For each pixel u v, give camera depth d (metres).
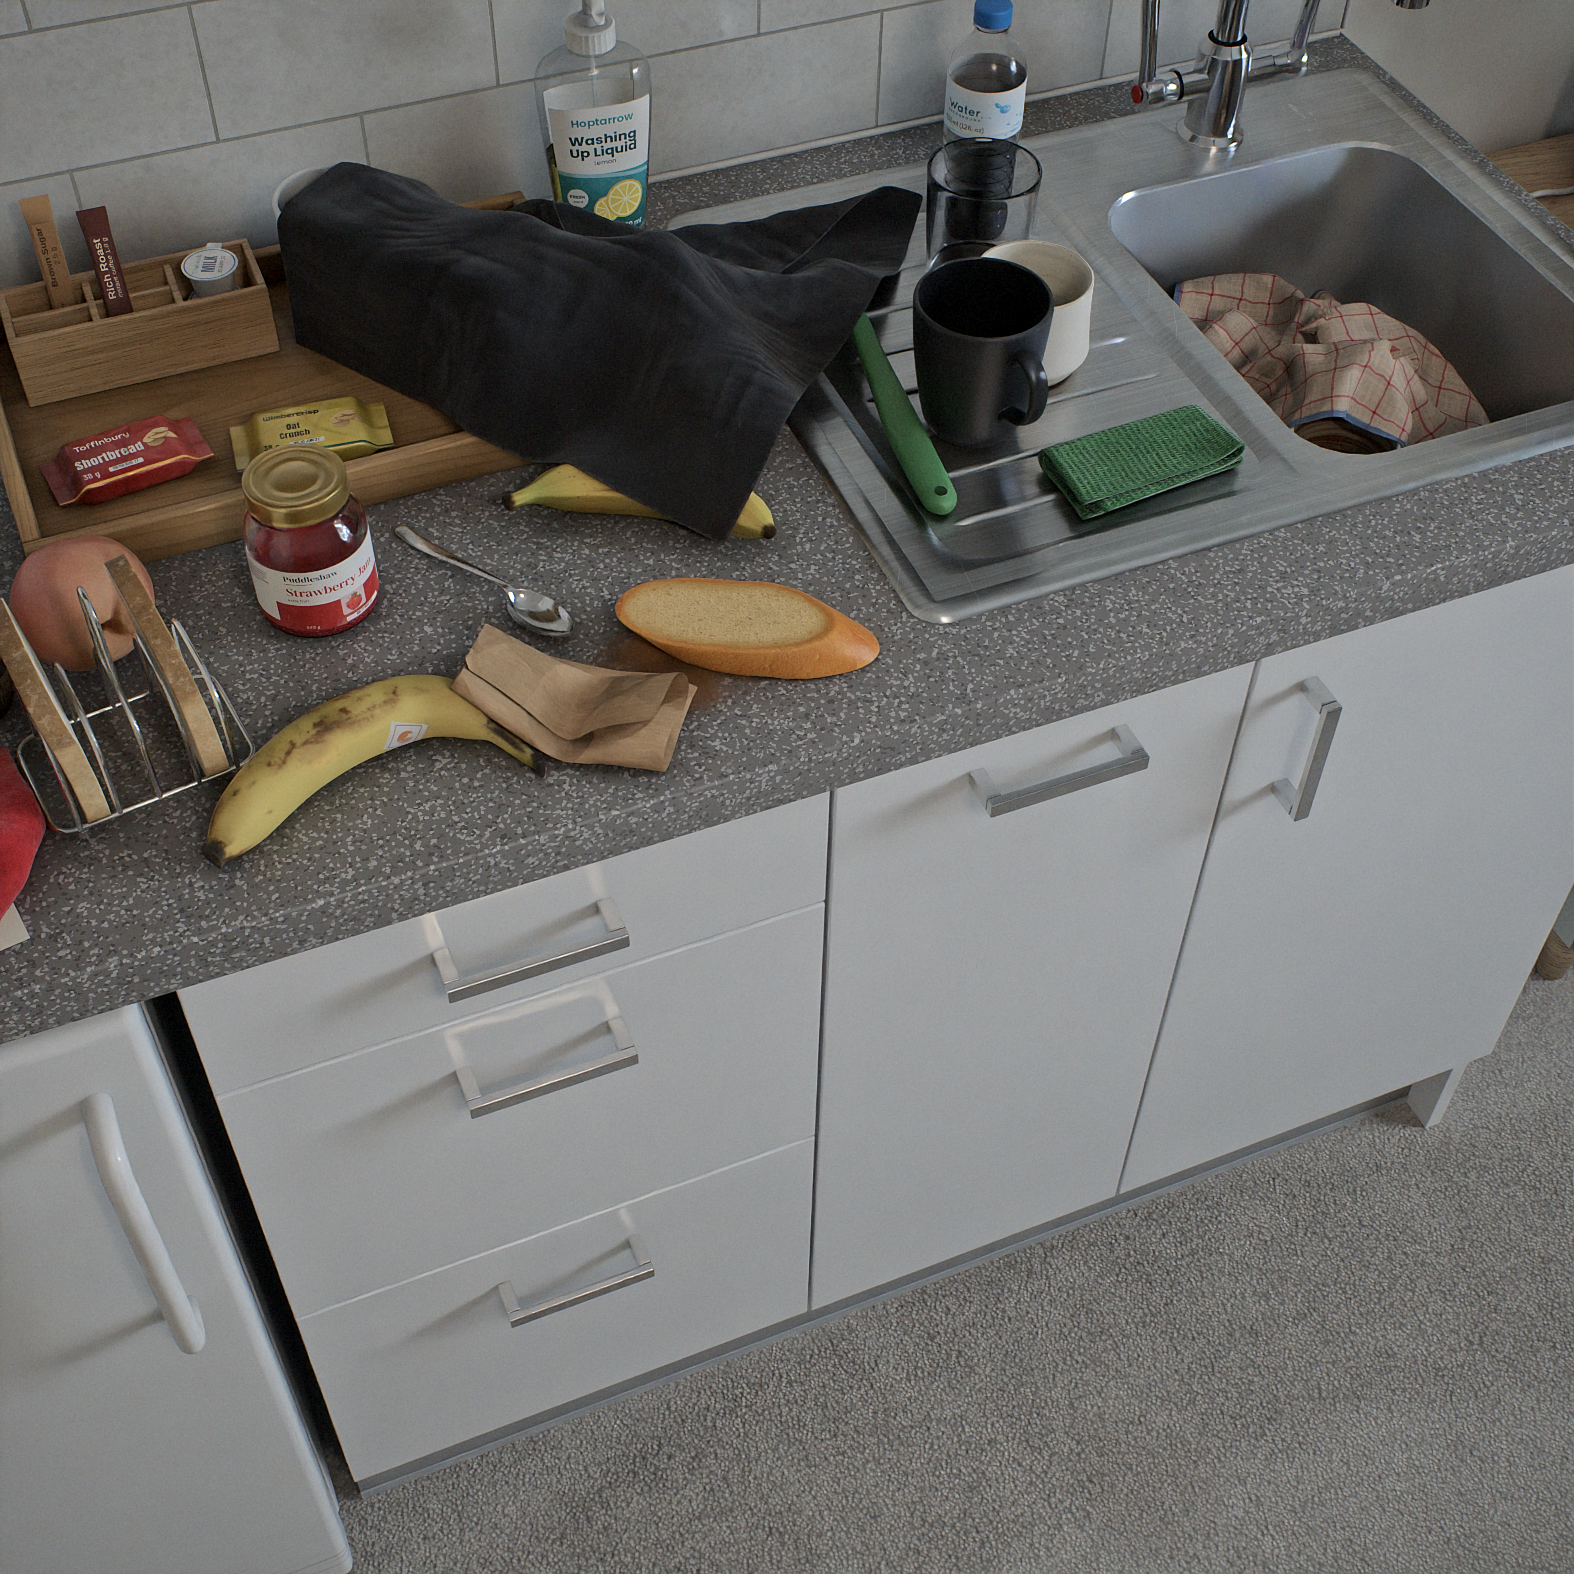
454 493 1.311
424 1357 1.540
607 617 1.237
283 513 1.151
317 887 1.096
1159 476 1.313
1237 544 1.288
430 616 1.235
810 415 1.364
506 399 1.293
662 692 1.149
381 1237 1.397
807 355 1.355
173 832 1.120
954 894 1.373
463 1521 1.777
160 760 1.155
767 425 1.267
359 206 1.336
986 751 1.271
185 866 1.104
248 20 1.346
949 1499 1.796
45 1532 1.463
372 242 1.317
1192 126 1.584
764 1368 1.875
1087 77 1.648
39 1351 1.297
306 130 1.417
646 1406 1.849
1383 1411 1.855
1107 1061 1.634
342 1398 1.535
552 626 1.227
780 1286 1.691
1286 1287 1.936
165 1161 1.207
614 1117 1.404
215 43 1.348
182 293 1.397
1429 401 1.524
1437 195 1.573
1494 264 1.532
